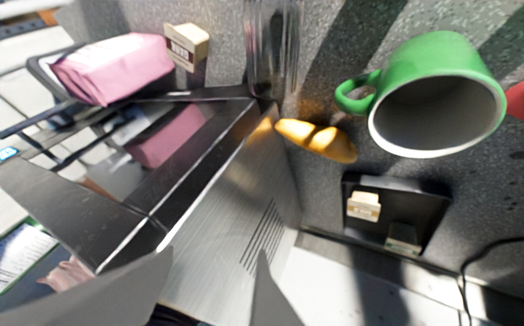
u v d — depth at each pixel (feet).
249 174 0.868
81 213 0.566
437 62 0.453
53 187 0.723
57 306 0.198
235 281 0.887
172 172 0.596
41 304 0.202
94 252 0.447
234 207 0.803
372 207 1.058
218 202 0.711
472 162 0.825
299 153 1.251
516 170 0.778
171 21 0.998
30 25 3.038
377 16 0.641
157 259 0.320
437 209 1.050
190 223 0.609
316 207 1.602
